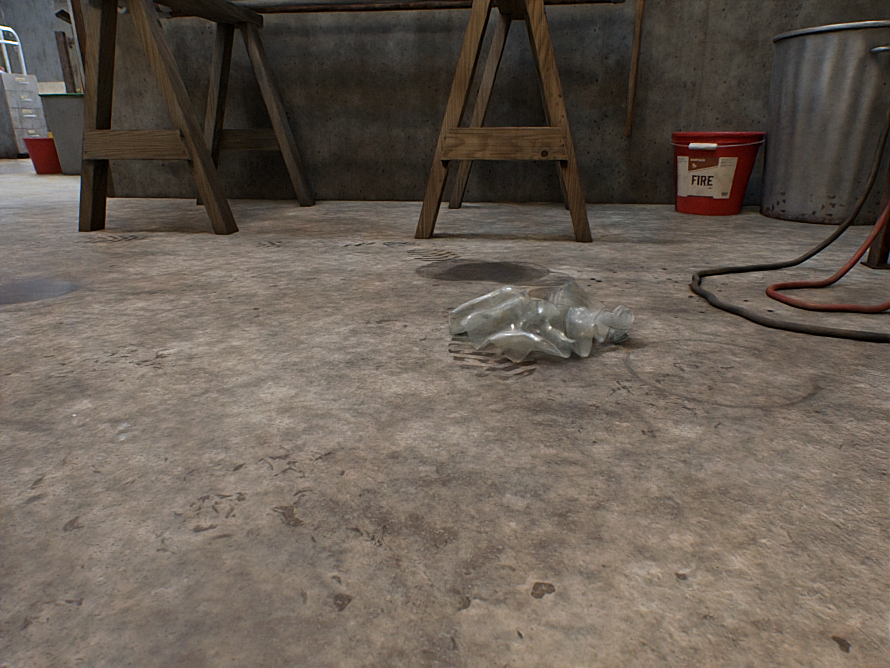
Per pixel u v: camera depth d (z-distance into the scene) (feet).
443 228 5.937
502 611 1.226
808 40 5.705
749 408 2.106
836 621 1.197
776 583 1.298
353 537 1.451
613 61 7.243
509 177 7.862
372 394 2.232
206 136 7.545
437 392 2.246
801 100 5.878
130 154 5.456
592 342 2.762
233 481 1.684
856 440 1.888
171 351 2.676
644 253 4.710
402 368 2.473
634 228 5.881
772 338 2.802
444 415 2.066
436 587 1.291
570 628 1.184
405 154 7.963
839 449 1.835
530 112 7.567
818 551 1.395
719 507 1.558
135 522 1.510
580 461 1.777
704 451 1.828
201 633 1.176
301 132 8.070
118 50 8.073
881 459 1.779
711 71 7.125
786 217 6.281
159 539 1.447
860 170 5.765
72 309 3.311
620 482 1.670
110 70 5.451
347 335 2.872
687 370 2.438
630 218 6.531
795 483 1.662
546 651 1.132
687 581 1.305
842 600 1.250
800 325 2.864
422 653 1.129
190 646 1.147
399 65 7.614
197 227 6.073
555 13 7.167
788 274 4.016
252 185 8.410
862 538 1.438
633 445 1.865
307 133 8.062
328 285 3.793
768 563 1.357
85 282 3.898
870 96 5.518
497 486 1.655
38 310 3.296
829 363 2.503
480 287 3.727
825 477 1.689
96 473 1.727
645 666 1.100
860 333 2.754
